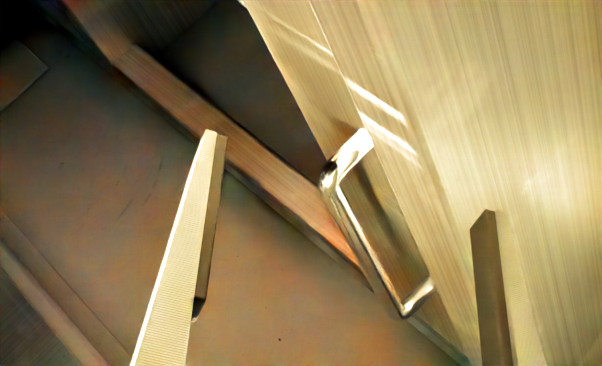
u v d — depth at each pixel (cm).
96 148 114.1
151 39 112.9
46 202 112.2
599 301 60.0
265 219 100.8
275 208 96.0
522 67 39.4
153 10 110.9
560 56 40.9
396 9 32.2
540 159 44.7
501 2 35.9
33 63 125.2
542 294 53.4
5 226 111.9
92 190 110.8
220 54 115.6
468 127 39.1
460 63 36.3
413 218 46.0
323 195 53.1
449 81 36.5
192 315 13.7
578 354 62.7
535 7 37.6
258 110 109.0
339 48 36.0
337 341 90.7
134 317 99.7
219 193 14.7
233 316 95.9
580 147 46.8
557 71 41.4
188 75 115.5
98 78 120.3
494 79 38.5
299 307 94.0
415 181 41.2
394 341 88.8
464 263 45.5
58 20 118.4
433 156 38.5
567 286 55.2
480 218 16.5
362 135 52.7
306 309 93.6
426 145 37.8
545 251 50.6
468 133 39.3
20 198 113.9
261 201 102.2
